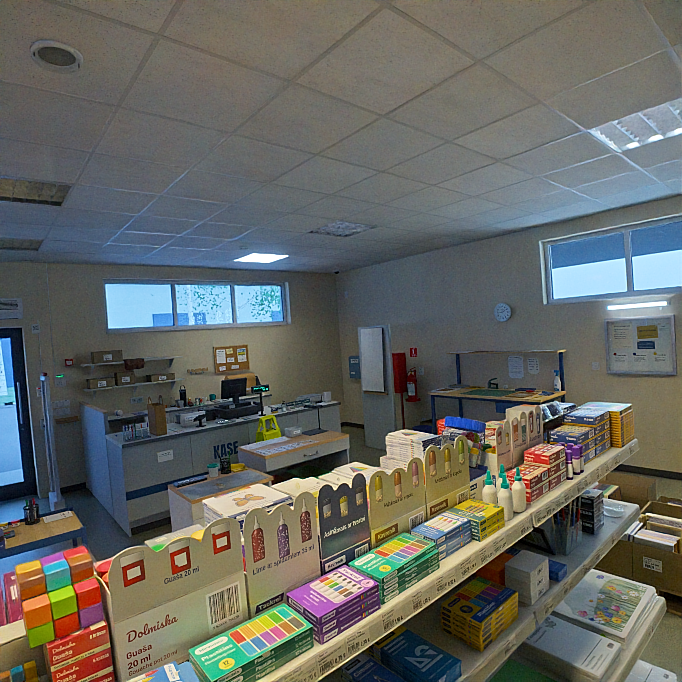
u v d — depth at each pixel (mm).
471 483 1306
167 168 2851
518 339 5755
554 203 4382
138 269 6163
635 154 3122
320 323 8232
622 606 1740
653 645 2220
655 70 2016
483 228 5359
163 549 709
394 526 1061
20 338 5417
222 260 6278
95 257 5384
